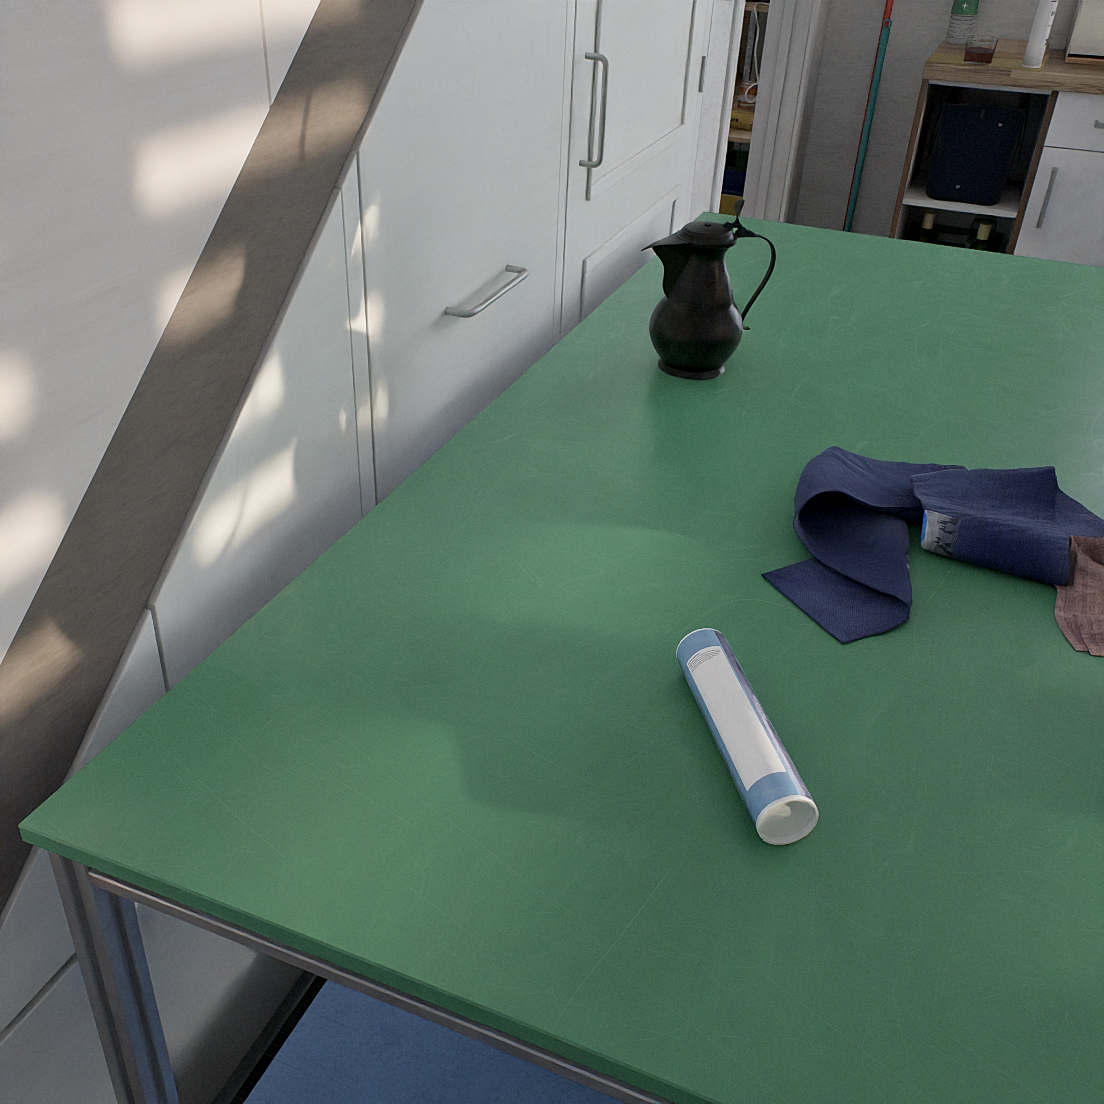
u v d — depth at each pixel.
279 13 1.014
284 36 1.028
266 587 1.218
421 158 1.317
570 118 1.733
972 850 0.852
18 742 0.926
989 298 1.929
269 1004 1.475
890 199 3.797
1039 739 0.963
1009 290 1.968
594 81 1.781
